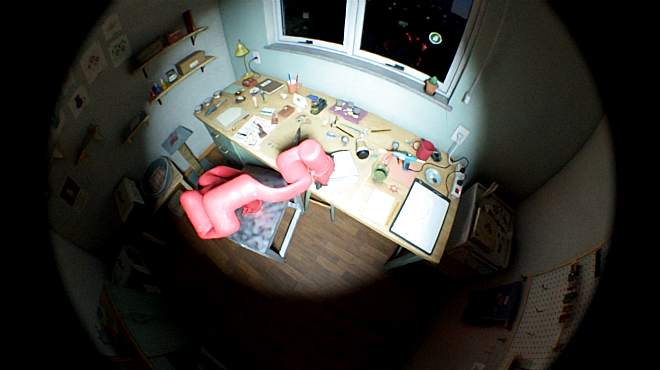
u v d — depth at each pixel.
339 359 1.014
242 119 1.116
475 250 0.713
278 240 1.491
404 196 0.884
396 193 0.890
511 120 0.600
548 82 0.293
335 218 1.604
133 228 0.905
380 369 0.842
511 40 0.322
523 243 0.650
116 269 0.769
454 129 0.898
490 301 0.611
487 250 0.693
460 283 1.111
